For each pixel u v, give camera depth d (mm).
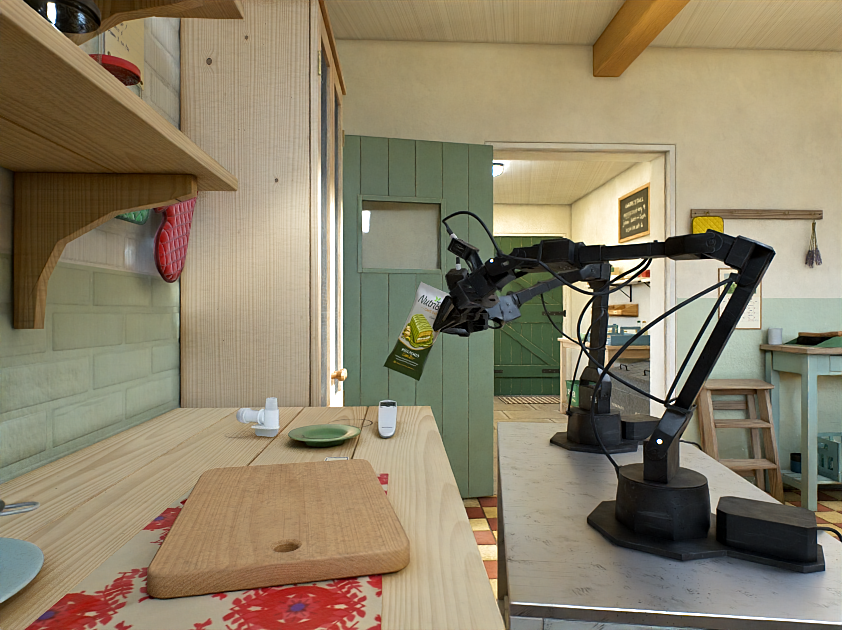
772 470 2973
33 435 797
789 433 3182
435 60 3077
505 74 3097
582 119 3120
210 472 695
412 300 2933
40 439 813
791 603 606
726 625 581
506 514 873
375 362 2888
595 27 2923
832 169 3195
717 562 705
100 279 978
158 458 849
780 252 3179
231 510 561
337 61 1689
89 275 946
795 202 3184
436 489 700
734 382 3064
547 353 6727
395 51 3065
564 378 5544
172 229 1149
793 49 3169
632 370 3949
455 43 3083
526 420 5216
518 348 6709
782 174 3180
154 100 1194
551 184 5675
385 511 558
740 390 3117
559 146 3113
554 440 1338
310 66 1345
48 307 836
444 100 3079
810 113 3188
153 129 578
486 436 3028
